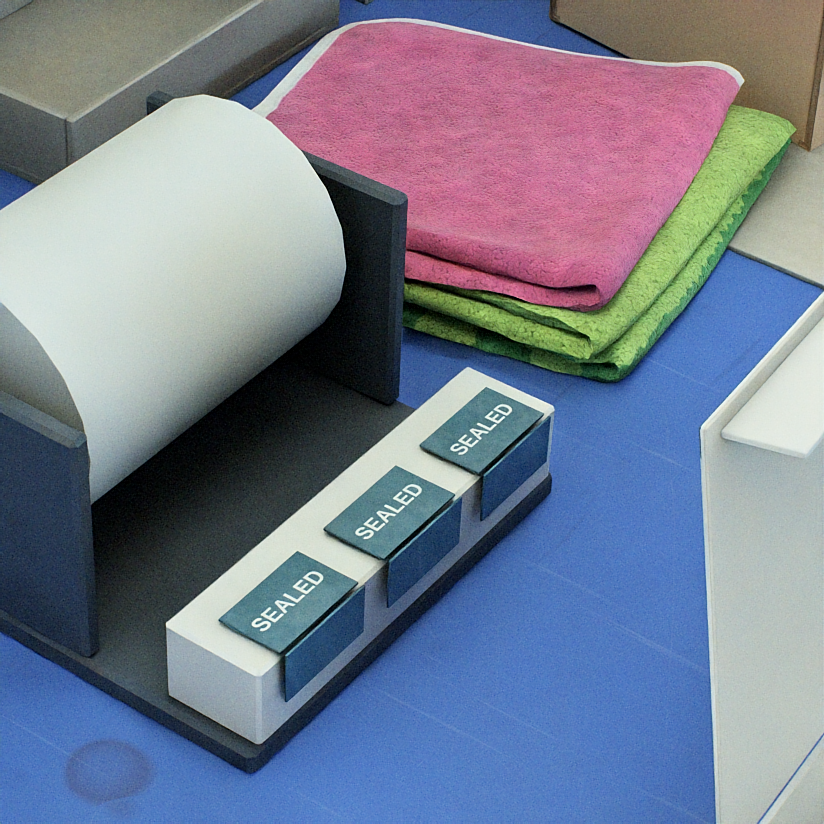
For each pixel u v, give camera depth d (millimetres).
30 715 576
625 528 637
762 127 758
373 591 578
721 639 447
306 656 555
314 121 741
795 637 479
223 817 553
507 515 629
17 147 750
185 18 832
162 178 594
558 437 666
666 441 666
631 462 659
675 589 620
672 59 811
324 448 646
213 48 778
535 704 586
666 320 697
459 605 612
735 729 463
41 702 579
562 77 766
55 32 822
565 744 575
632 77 766
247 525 621
